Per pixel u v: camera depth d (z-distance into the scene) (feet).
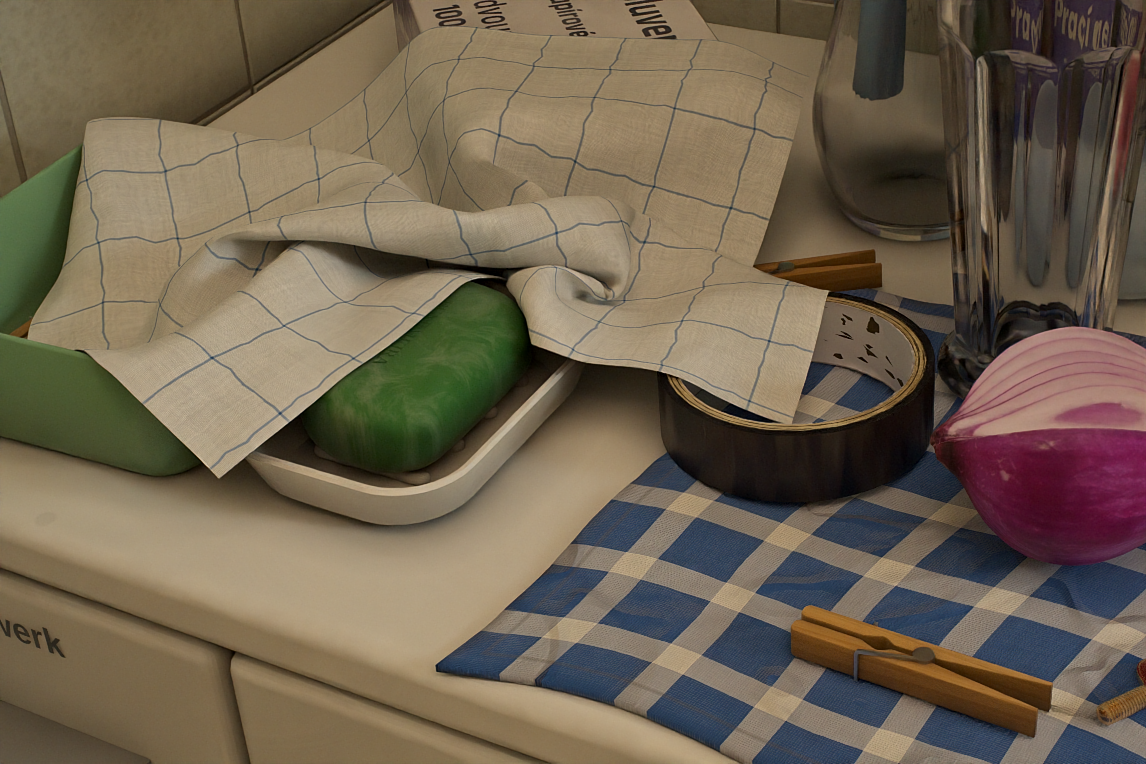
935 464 2.006
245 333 2.029
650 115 2.298
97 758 2.139
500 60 2.431
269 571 1.939
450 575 1.915
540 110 2.296
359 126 2.590
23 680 2.182
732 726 1.696
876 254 2.391
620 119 2.294
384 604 1.884
